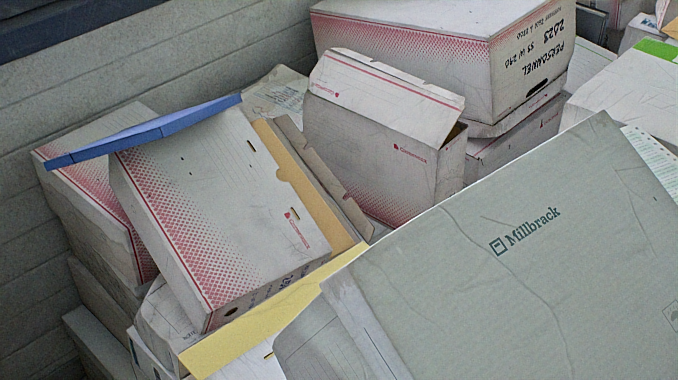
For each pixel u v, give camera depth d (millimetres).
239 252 1264
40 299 1776
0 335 1744
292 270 1273
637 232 696
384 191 1545
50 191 1554
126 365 1676
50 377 1898
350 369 666
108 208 1391
